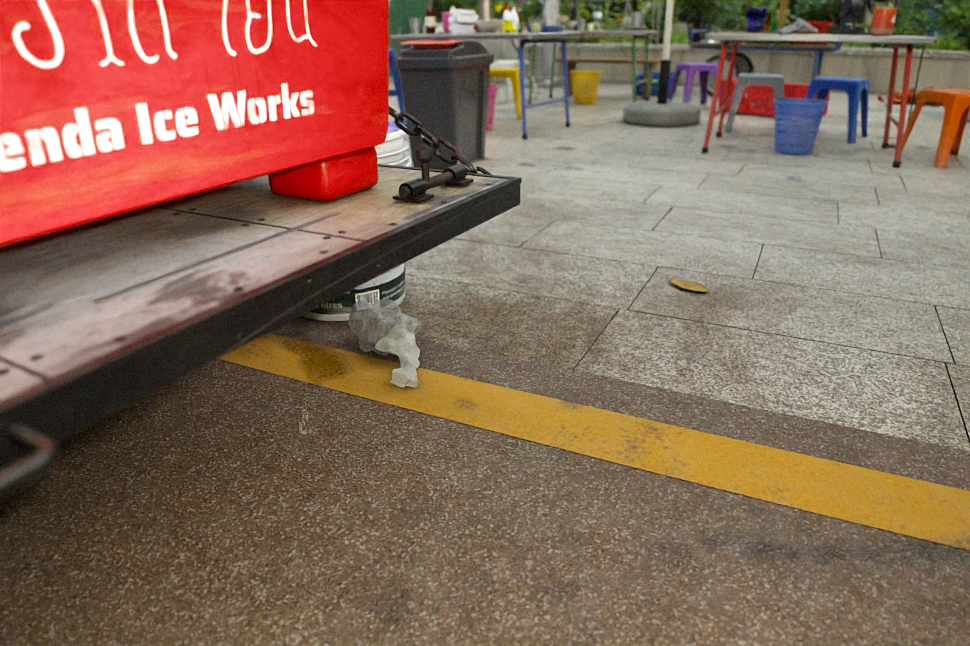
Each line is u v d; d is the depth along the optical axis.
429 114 2.648
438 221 0.727
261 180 0.907
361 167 0.807
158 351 0.444
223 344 0.493
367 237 0.650
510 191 0.868
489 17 3.831
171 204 0.792
